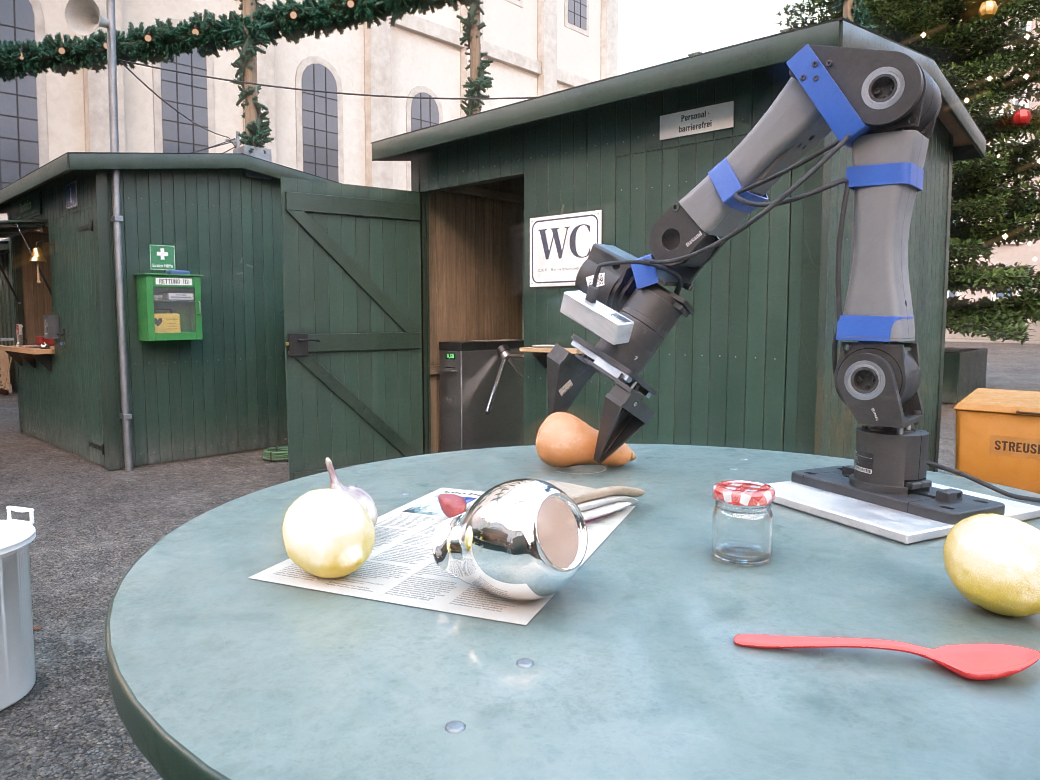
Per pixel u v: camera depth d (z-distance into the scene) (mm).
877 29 9724
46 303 7604
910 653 397
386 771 296
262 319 6442
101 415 5655
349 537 495
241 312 6297
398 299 4926
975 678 361
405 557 561
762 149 738
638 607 466
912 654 396
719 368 3553
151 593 487
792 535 617
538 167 4252
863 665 385
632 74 3501
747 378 3458
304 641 417
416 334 5001
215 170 6045
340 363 4716
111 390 5568
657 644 413
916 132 651
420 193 4998
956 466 4601
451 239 5302
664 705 347
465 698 355
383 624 441
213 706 345
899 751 307
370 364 4842
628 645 412
